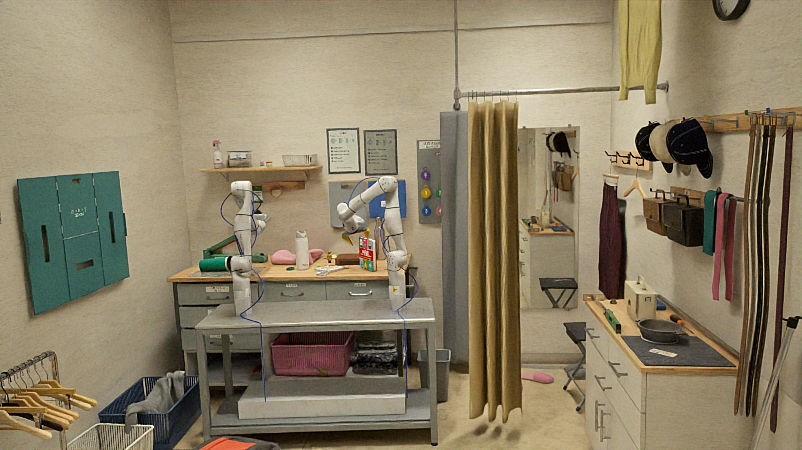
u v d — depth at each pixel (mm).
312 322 3042
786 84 1876
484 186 3146
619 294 3824
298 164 4036
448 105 4051
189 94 4201
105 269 3266
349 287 3576
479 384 3184
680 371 2101
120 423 3347
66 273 2945
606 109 3963
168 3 4120
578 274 4141
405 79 4051
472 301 3080
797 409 1852
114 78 3451
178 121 4224
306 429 3125
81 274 3061
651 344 2330
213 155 4125
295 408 3189
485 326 3300
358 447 3155
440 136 3845
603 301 2973
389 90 4072
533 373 4077
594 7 3877
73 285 2997
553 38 3927
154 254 3857
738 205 2199
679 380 2114
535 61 3958
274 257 3946
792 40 1842
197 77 4178
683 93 2705
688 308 2690
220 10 4095
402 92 4066
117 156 3462
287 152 4199
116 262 3371
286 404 3186
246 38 4085
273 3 4056
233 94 4173
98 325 3255
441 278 4233
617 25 3773
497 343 3285
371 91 4084
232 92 4171
